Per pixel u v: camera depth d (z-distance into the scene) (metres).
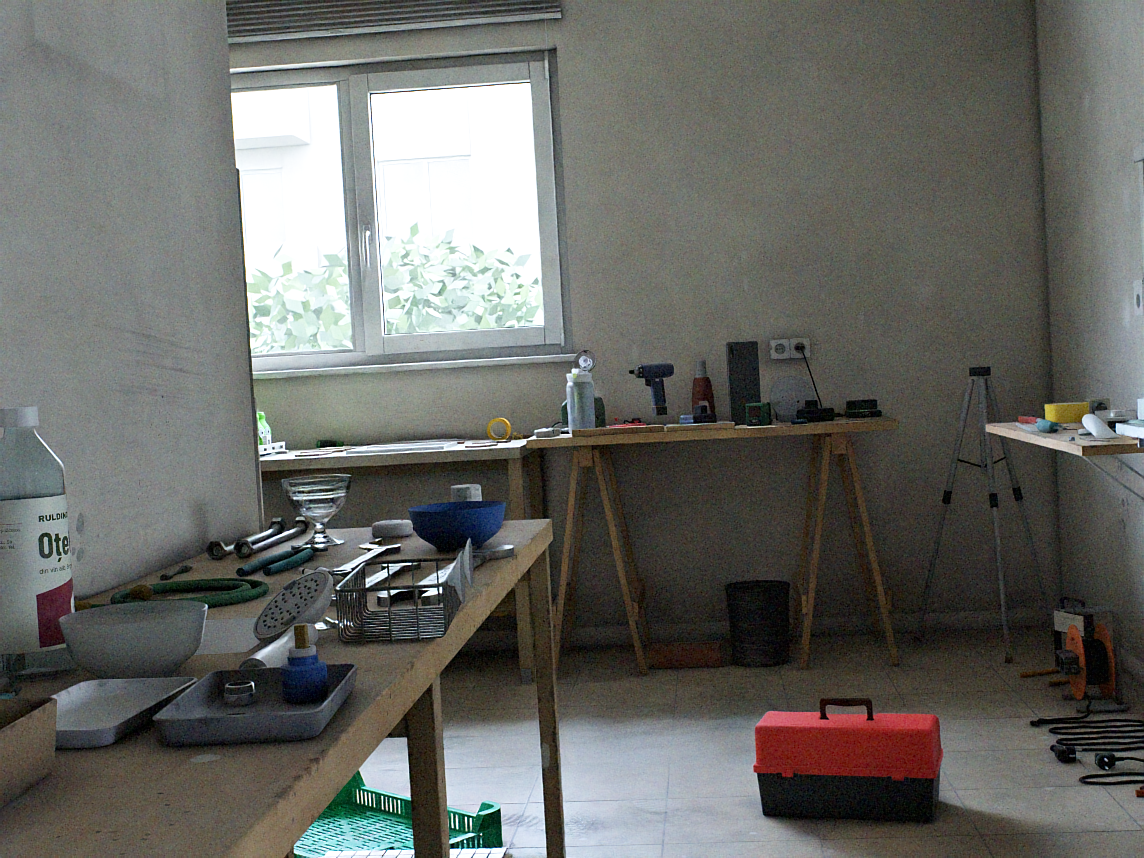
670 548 5.500
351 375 5.578
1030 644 5.111
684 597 5.503
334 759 1.028
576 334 5.499
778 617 4.986
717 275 5.446
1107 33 4.413
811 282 5.418
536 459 5.474
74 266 1.878
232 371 2.482
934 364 5.392
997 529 4.924
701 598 5.497
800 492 5.451
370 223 5.613
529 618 4.946
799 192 5.409
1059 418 4.102
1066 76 4.921
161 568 2.117
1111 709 4.120
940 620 5.426
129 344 2.044
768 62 5.401
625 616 5.524
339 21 5.488
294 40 5.547
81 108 1.926
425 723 1.427
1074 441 3.338
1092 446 3.189
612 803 3.537
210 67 2.453
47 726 0.971
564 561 4.956
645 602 5.516
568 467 5.521
